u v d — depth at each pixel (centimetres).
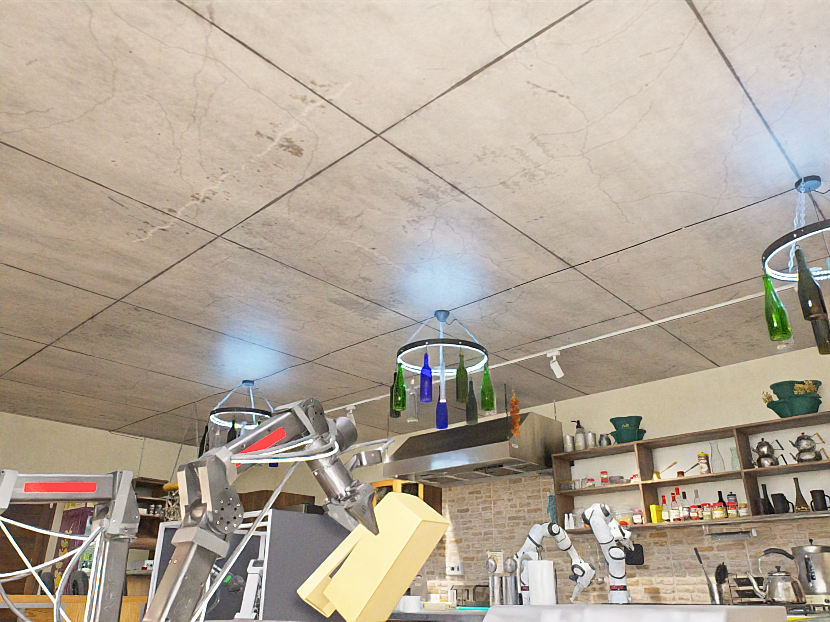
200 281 402.5
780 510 458.7
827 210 324.9
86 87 248.5
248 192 313.3
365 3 212.8
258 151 284.3
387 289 411.7
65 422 736.1
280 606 267.2
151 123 267.6
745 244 356.8
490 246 360.5
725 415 531.8
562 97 252.6
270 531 273.3
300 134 273.7
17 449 696.8
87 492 118.6
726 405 533.7
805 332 474.9
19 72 241.3
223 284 406.2
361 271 389.1
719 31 222.4
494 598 337.5
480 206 323.6
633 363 539.6
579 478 602.1
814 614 276.7
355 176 301.0
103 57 234.6
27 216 333.9
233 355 526.4
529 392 617.5
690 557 516.3
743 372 532.5
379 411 683.6
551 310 440.6
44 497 113.2
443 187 308.8
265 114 262.4
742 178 300.6
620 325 464.3
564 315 448.3
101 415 706.0
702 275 391.5
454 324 464.1
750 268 382.8
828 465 455.1
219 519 97.0
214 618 342.5
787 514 451.3
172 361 540.8
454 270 387.3
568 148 281.3
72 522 683.8
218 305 435.7
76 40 227.3
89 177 302.4
